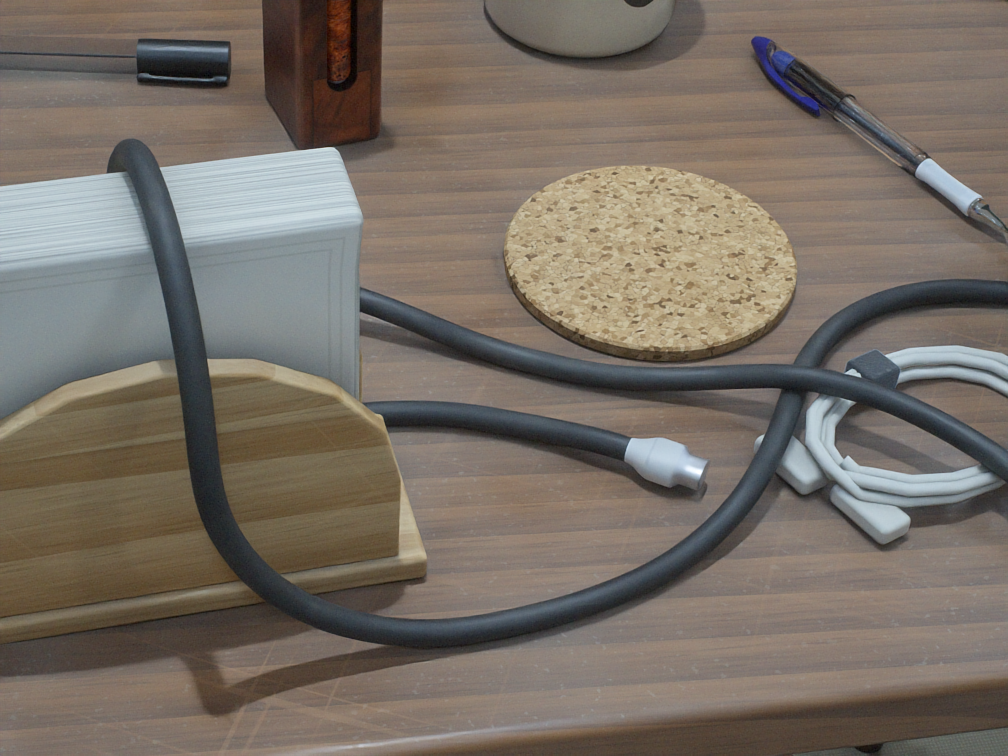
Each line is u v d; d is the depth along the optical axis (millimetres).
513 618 551
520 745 533
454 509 591
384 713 534
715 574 577
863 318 658
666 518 593
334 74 701
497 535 584
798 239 696
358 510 546
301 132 711
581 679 546
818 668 553
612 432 604
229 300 502
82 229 486
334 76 702
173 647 546
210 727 527
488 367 638
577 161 723
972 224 708
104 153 712
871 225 705
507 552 579
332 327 517
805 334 659
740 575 577
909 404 605
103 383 496
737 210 697
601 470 606
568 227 685
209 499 493
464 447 611
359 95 710
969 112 760
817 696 547
